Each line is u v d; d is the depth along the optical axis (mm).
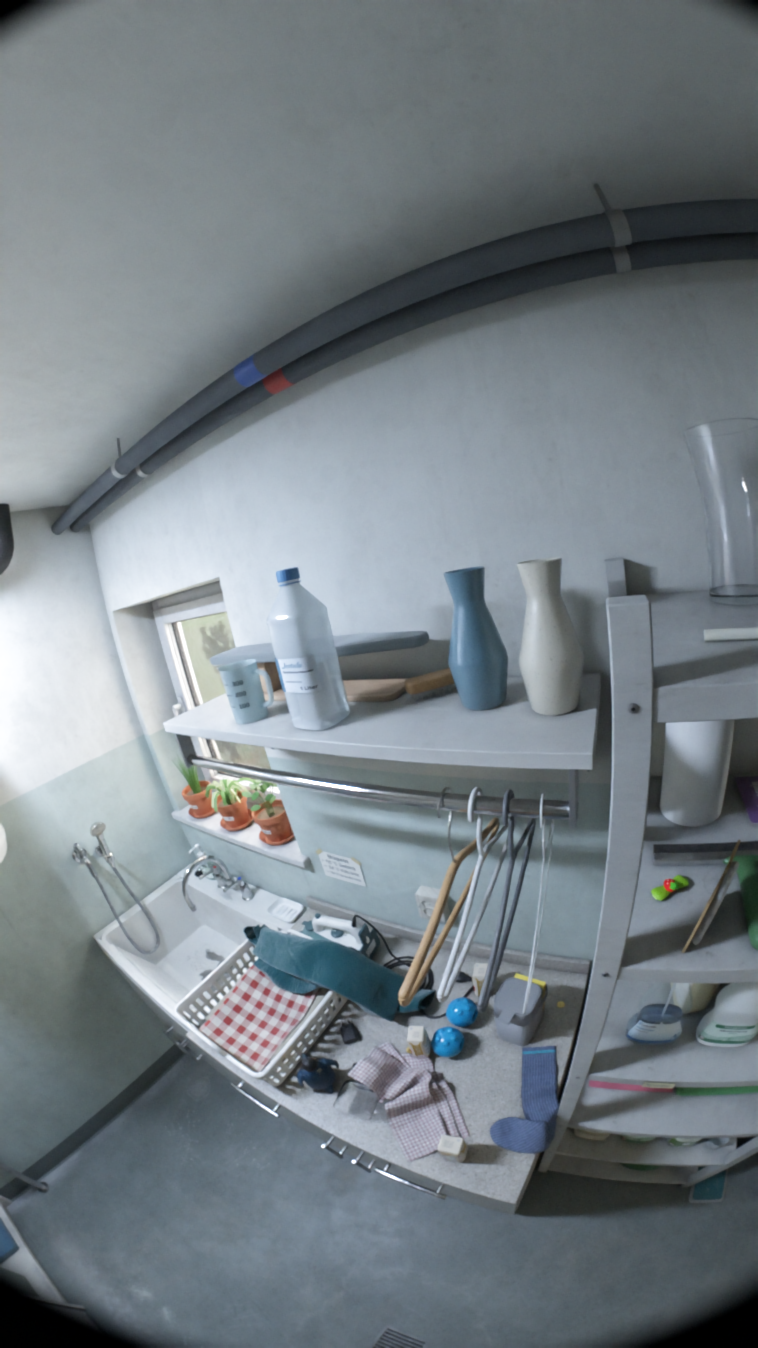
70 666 1230
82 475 1009
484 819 825
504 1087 557
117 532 1198
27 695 1080
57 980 932
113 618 1353
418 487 696
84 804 1215
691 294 386
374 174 293
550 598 495
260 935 957
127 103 110
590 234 323
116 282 359
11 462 721
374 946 1005
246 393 708
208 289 453
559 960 819
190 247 350
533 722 518
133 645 1420
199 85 120
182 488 982
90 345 471
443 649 762
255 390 698
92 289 350
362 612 823
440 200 349
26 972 844
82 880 1143
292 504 830
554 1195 541
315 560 841
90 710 1287
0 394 463
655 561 550
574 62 111
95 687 1313
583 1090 537
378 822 973
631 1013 470
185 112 147
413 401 651
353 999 750
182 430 756
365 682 808
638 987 514
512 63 127
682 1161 374
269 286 489
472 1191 337
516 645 695
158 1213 450
